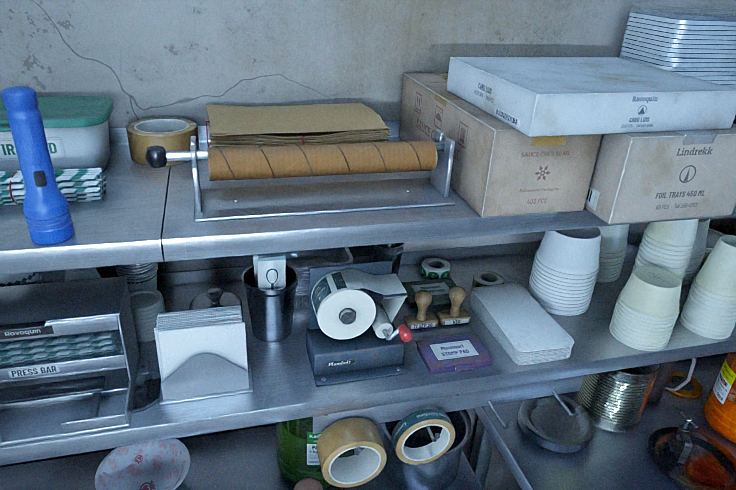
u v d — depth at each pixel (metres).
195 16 0.875
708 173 0.736
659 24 0.931
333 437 0.835
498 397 0.931
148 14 0.857
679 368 1.554
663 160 0.707
